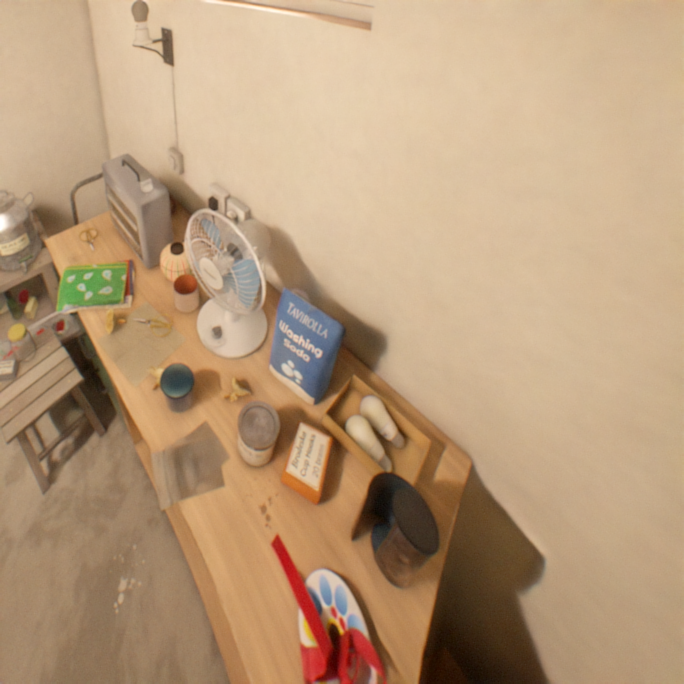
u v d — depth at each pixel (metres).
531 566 0.653
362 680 0.474
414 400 0.762
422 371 0.722
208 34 1.020
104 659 0.999
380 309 0.780
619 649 0.584
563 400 0.519
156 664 0.987
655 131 0.373
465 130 0.530
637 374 0.447
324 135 0.785
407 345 0.740
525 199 0.483
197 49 1.086
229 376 0.864
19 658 1.014
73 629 1.040
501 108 0.478
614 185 0.407
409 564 0.498
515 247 0.511
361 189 0.741
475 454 0.670
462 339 0.625
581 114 0.410
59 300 1.066
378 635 0.512
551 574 0.628
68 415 1.548
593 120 0.404
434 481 0.648
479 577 0.761
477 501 0.700
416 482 0.647
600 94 0.394
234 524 0.608
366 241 0.766
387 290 0.750
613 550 0.539
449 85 0.532
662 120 0.368
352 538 0.580
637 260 0.412
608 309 0.446
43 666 1.000
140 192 1.093
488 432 0.633
